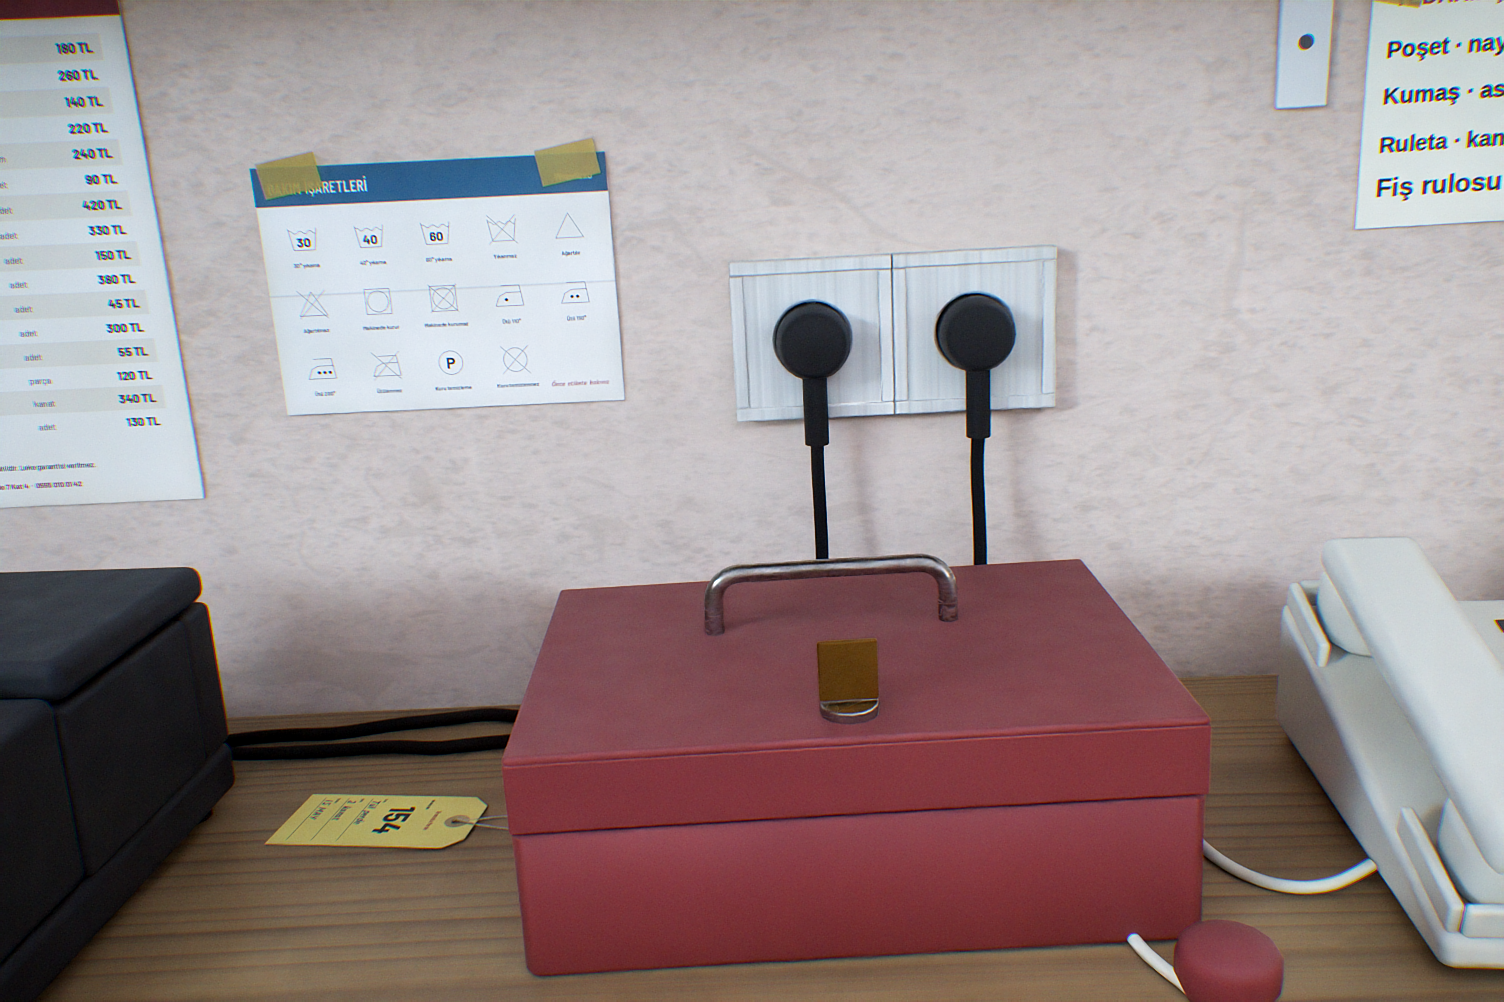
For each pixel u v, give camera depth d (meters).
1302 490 0.727
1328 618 0.613
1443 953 0.475
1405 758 0.550
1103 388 0.714
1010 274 0.689
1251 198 0.687
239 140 0.689
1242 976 0.388
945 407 0.707
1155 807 0.490
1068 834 0.493
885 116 0.680
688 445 0.727
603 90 0.679
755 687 0.528
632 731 0.496
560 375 0.716
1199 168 0.684
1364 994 0.474
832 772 0.485
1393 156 0.679
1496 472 0.723
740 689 0.527
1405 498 0.727
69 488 0.737
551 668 0.559
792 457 0.727
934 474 0.728
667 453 0.728
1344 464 0.723
